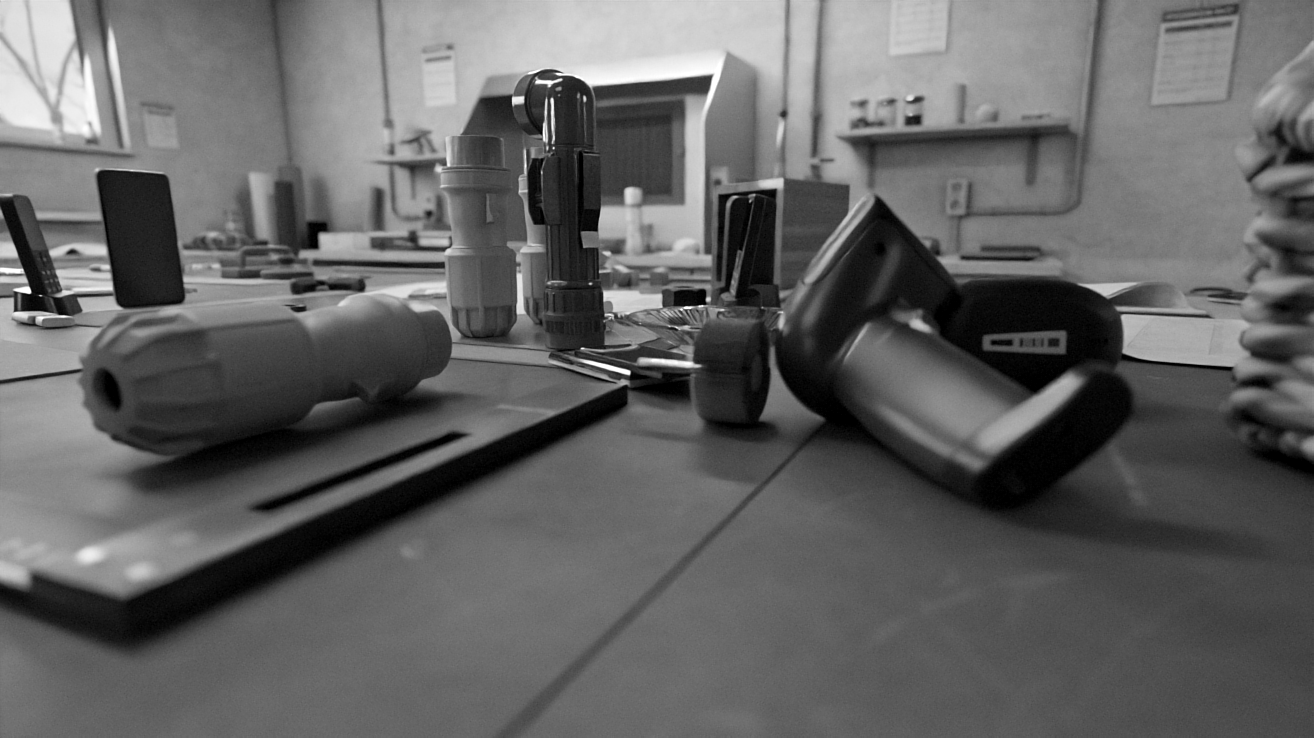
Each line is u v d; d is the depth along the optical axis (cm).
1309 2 223.5
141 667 15.1
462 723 13.4
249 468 27.8
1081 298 36.5
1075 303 36.2
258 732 13.1
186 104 366.6
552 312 54.0
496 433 28.8
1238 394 28.8
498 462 28.3
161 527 19.5
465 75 358.5
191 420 28.0
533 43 339.2
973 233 274.3
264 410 30.4
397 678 14.7
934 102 271.9
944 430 24.8
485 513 23.5
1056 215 261.6
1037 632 16.5
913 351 28.6
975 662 15.3
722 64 264.9
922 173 278.1
